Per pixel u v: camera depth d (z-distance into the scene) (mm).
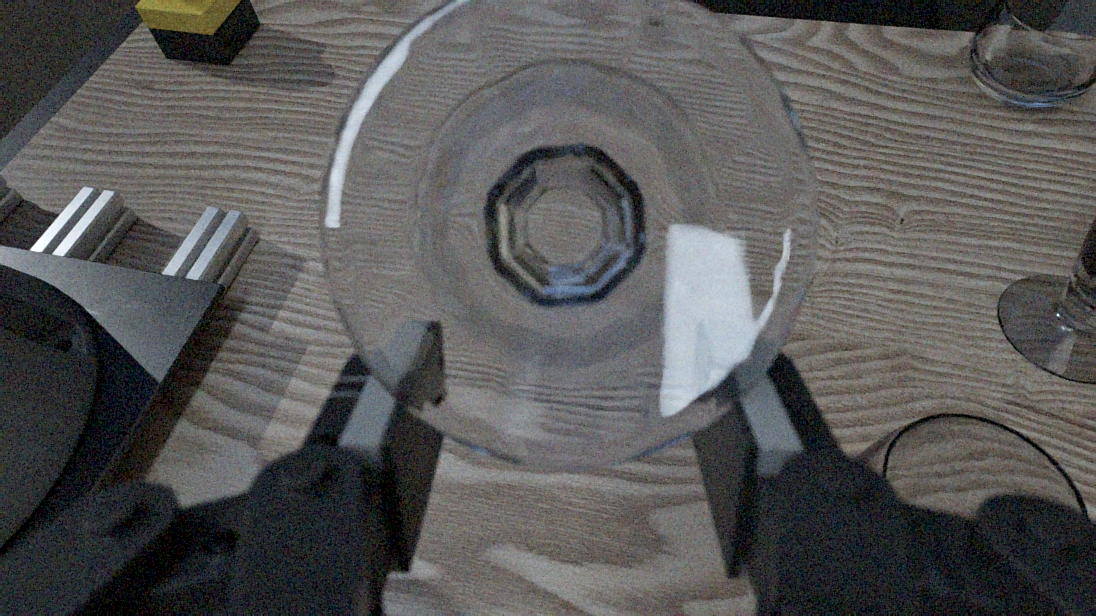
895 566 65
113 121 613
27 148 598
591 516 389
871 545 67
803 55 609
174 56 656
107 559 68
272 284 498
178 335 433
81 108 625
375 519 82
